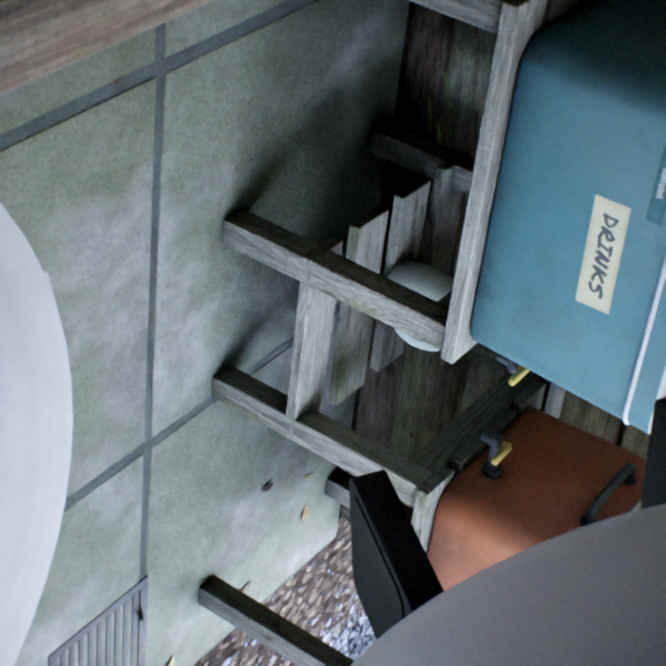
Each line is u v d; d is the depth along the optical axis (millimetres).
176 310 2320
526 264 2034
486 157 1963
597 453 2439
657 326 1947
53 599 2381
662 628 136
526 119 1933
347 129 2525
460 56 2552
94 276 2104
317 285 2262
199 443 2560
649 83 1824
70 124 1921
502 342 2120
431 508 2343
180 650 2840
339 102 2464
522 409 2513
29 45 498
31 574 191
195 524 2673
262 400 2458
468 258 2055
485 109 1930
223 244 2352
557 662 136
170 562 2656
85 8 514
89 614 2496
